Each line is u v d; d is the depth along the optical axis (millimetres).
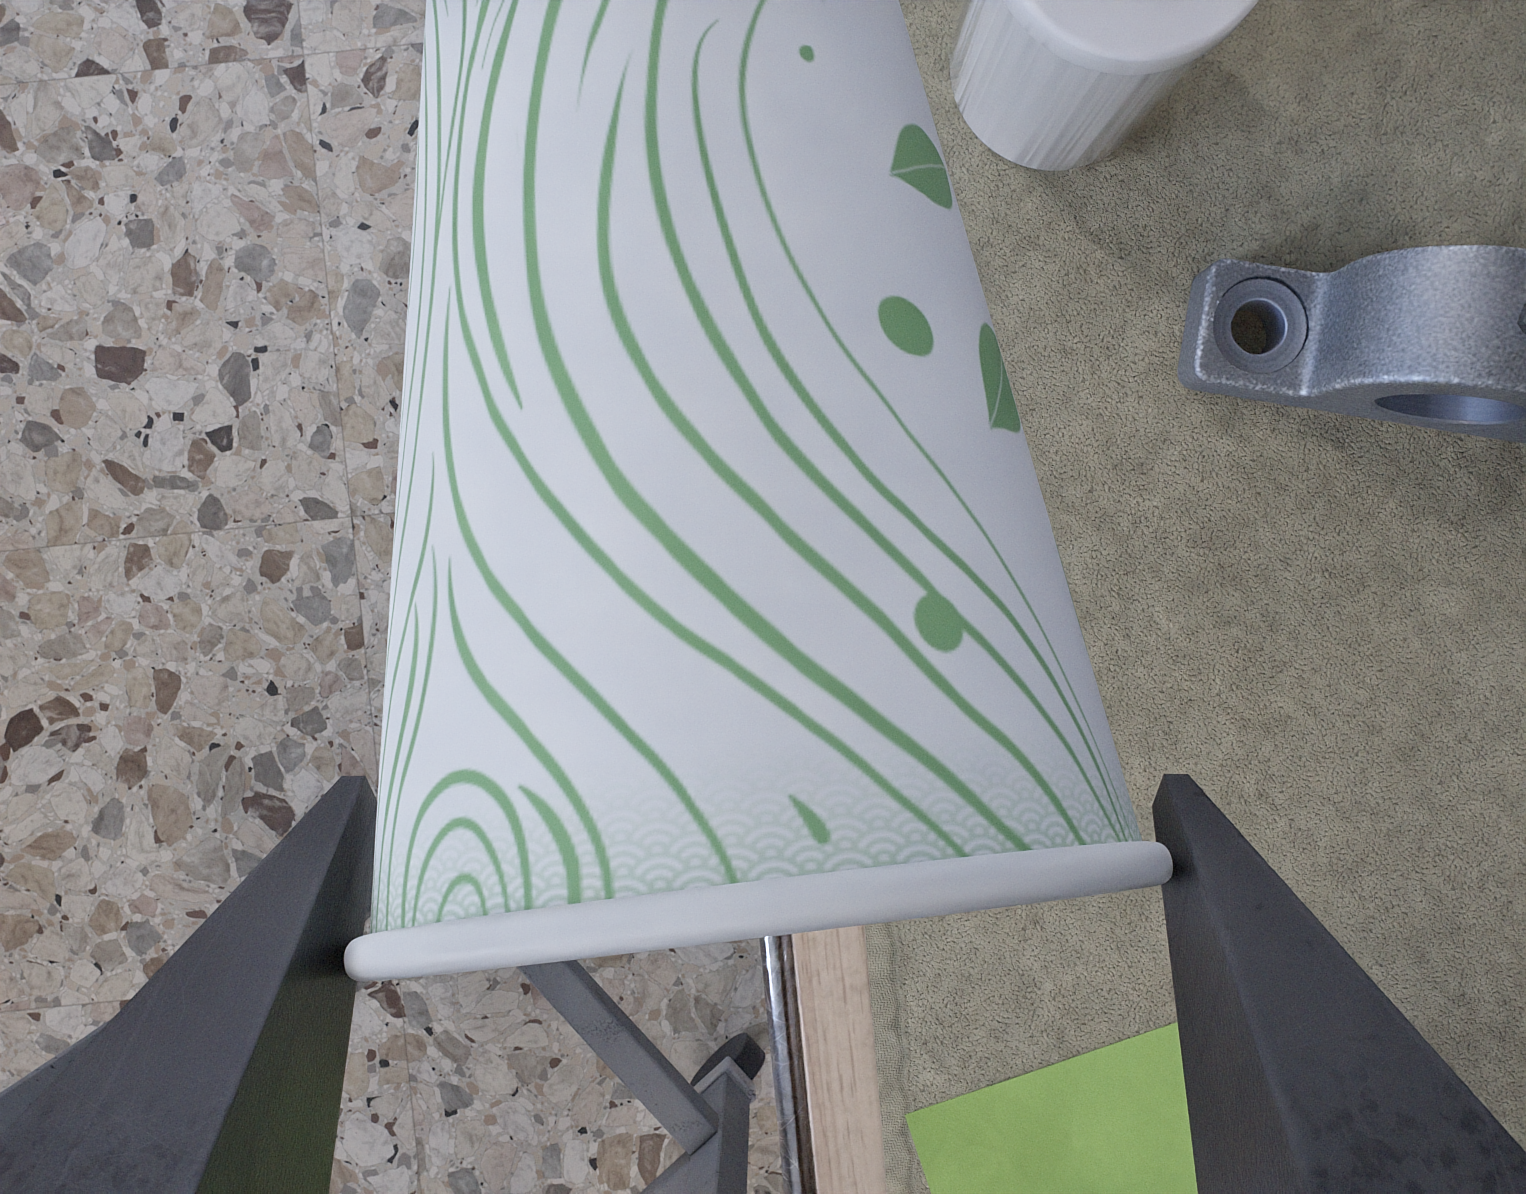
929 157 132
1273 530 404
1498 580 404
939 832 99
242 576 1147
